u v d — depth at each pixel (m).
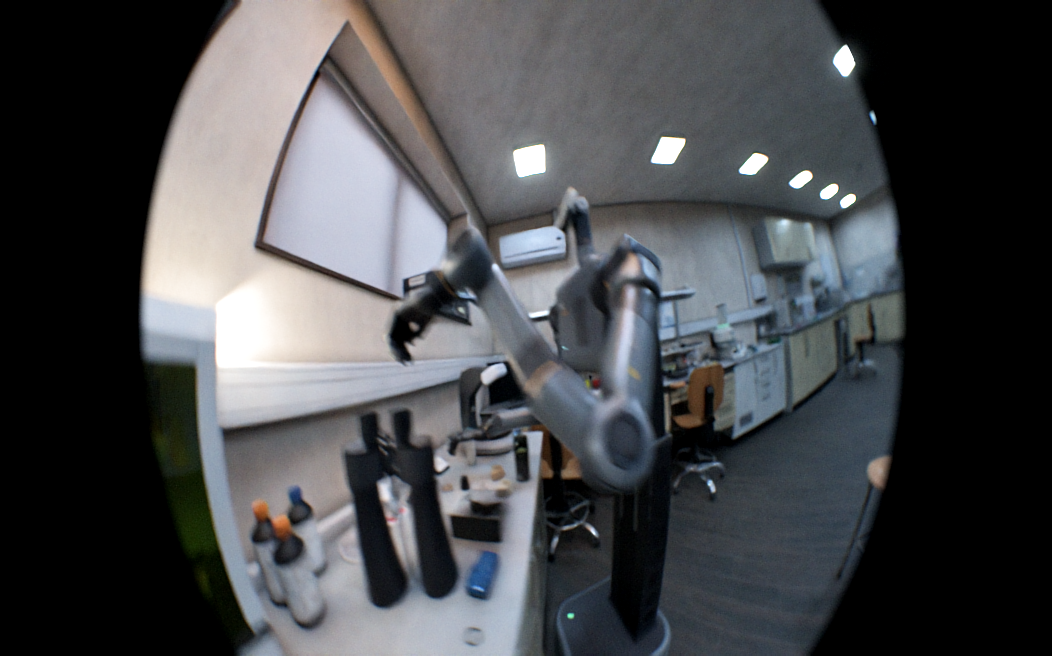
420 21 0.616
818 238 1.560
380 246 0.996
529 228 2.571
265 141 0.218
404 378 0.799
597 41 0.810
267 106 0.193
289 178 0.419
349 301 0.584
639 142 1.509
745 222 2.034
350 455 0.263
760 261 1.909
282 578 0.109
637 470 0.173
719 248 2.106
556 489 1.143
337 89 0.559
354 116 0.707
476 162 1.669
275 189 0.367
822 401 0.886
